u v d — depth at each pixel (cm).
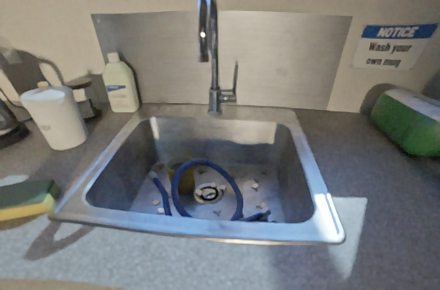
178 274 27.7
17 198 33.9
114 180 50.4
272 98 72.0
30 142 54.3
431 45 57.7
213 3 47.1
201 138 69.3
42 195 34.6
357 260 29.0
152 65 67.8
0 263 28.3
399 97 54.0
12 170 44.6
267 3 54.9
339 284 26.4
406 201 38.2
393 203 37.8
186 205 59.2
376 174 44.8
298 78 66.9
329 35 58.2
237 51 63.5
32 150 51.2
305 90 69.2
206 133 68.2
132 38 62.8
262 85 69.5
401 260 28.9
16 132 54.9
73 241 31.0
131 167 58.9
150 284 26.4
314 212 36.7
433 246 30.8
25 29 63.5
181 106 72.5
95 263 28.3
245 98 72.8
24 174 43.6
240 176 68.6
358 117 68.7
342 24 56.1
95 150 51.5
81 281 26.3
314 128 61.6
